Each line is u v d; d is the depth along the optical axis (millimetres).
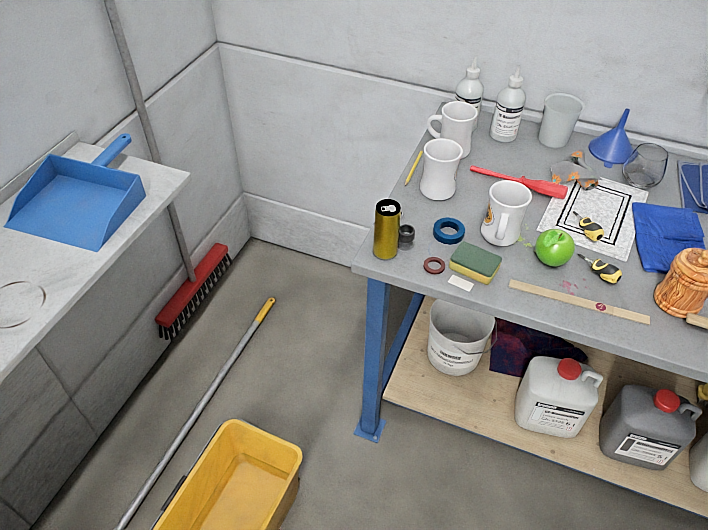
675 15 1322
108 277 1694
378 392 1723
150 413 1948
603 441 1669
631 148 1514
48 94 1311
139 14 1504
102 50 1422
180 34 1680
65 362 1626
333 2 1619
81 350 1675
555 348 1889
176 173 1350
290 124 1986
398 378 1847
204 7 1748
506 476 1815
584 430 1733
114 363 1844
